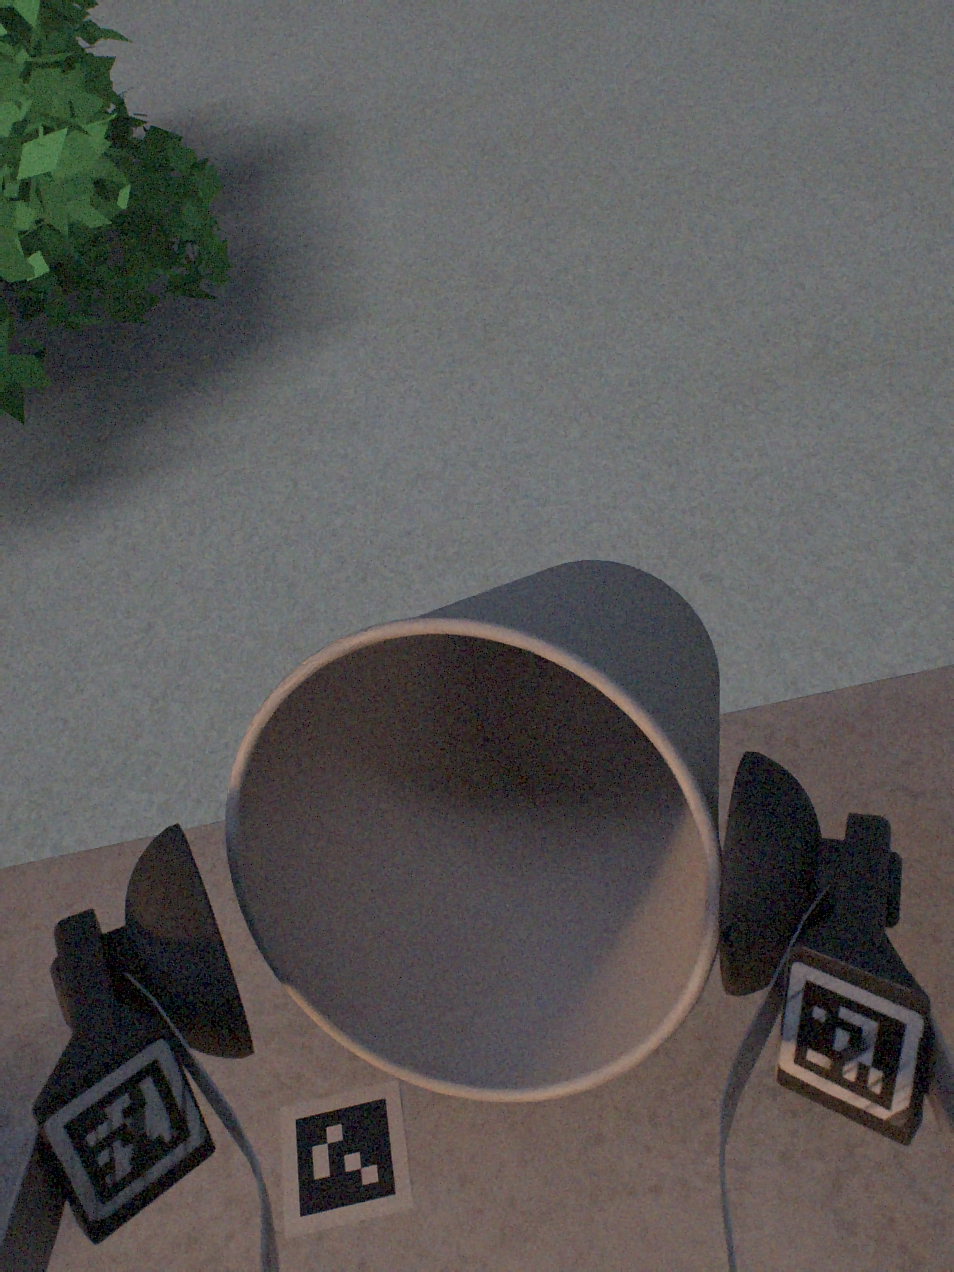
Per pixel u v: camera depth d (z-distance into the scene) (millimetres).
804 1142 383
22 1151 423
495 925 238
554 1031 203
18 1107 435
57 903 500
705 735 203
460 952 228
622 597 234
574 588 227
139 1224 397
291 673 183
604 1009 202
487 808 275
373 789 241
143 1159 150
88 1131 144
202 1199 400
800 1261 358
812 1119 387
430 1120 407
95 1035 149
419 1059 199
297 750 208
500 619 181
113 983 171
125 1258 390
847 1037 147
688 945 188
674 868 230
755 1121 390
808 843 171
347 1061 428
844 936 150
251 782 195
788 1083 155
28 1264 133
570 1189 384
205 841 512
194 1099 154
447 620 173
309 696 197
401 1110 411
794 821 170
